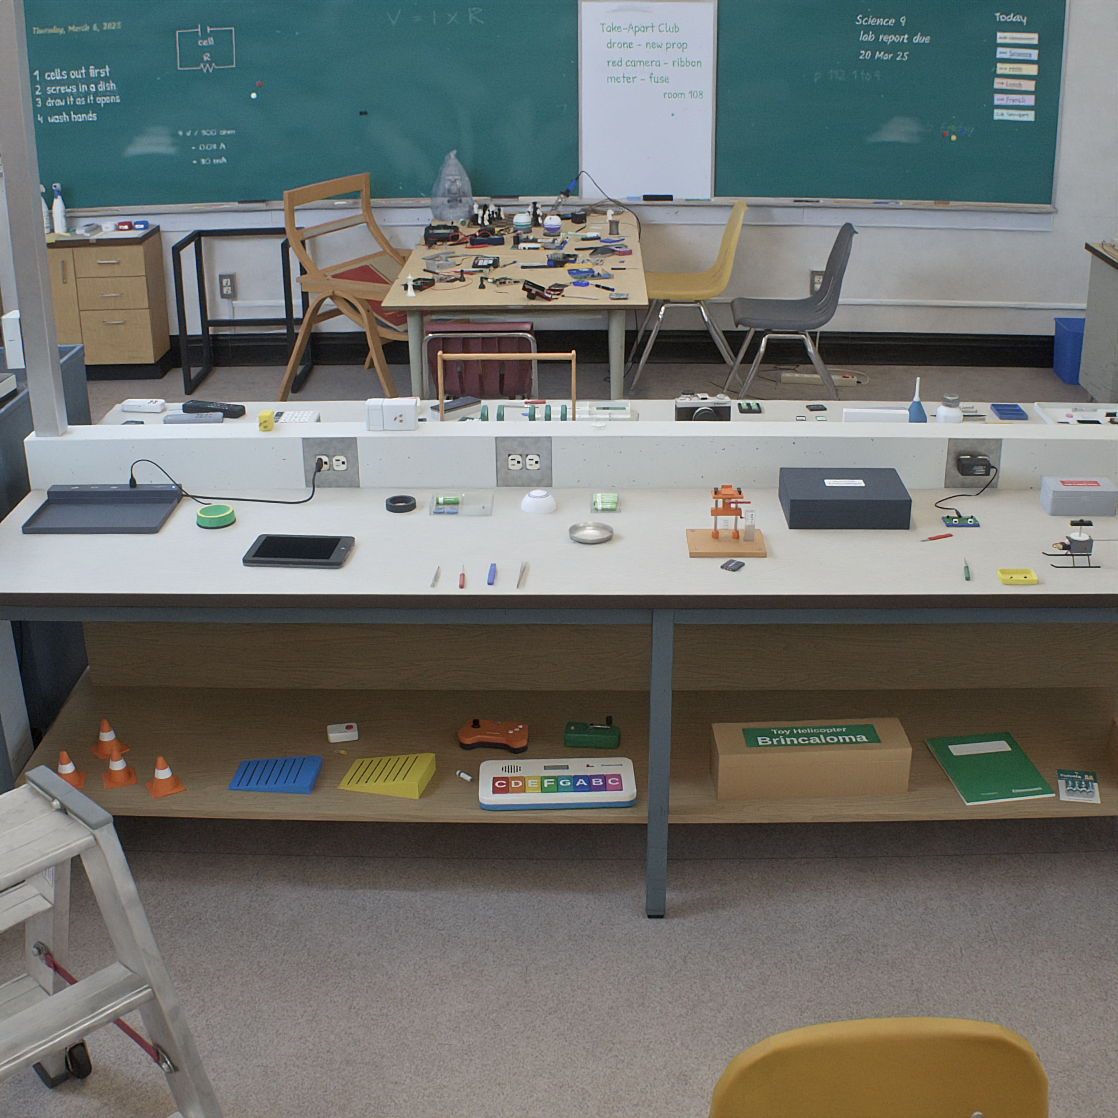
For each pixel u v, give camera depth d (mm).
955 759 3101
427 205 6520
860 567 2779
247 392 6491
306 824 3326
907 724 3258
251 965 2852
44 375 3110
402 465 3164
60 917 2199
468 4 6223
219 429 3195
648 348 6335
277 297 6770
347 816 2945
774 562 2803
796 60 6300
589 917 3007
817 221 6584
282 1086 2534
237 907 3029
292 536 2899
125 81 6358
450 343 4967
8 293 6765
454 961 2873
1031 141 6416
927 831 3281
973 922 2963
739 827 3312
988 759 3098
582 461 3155
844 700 3365
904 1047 1533
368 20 6253
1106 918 2956
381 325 6028
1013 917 2974
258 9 6233
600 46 6276
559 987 2799
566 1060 2607
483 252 5691
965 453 3135
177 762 3117
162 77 6352
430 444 3144
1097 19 6199
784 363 6849
